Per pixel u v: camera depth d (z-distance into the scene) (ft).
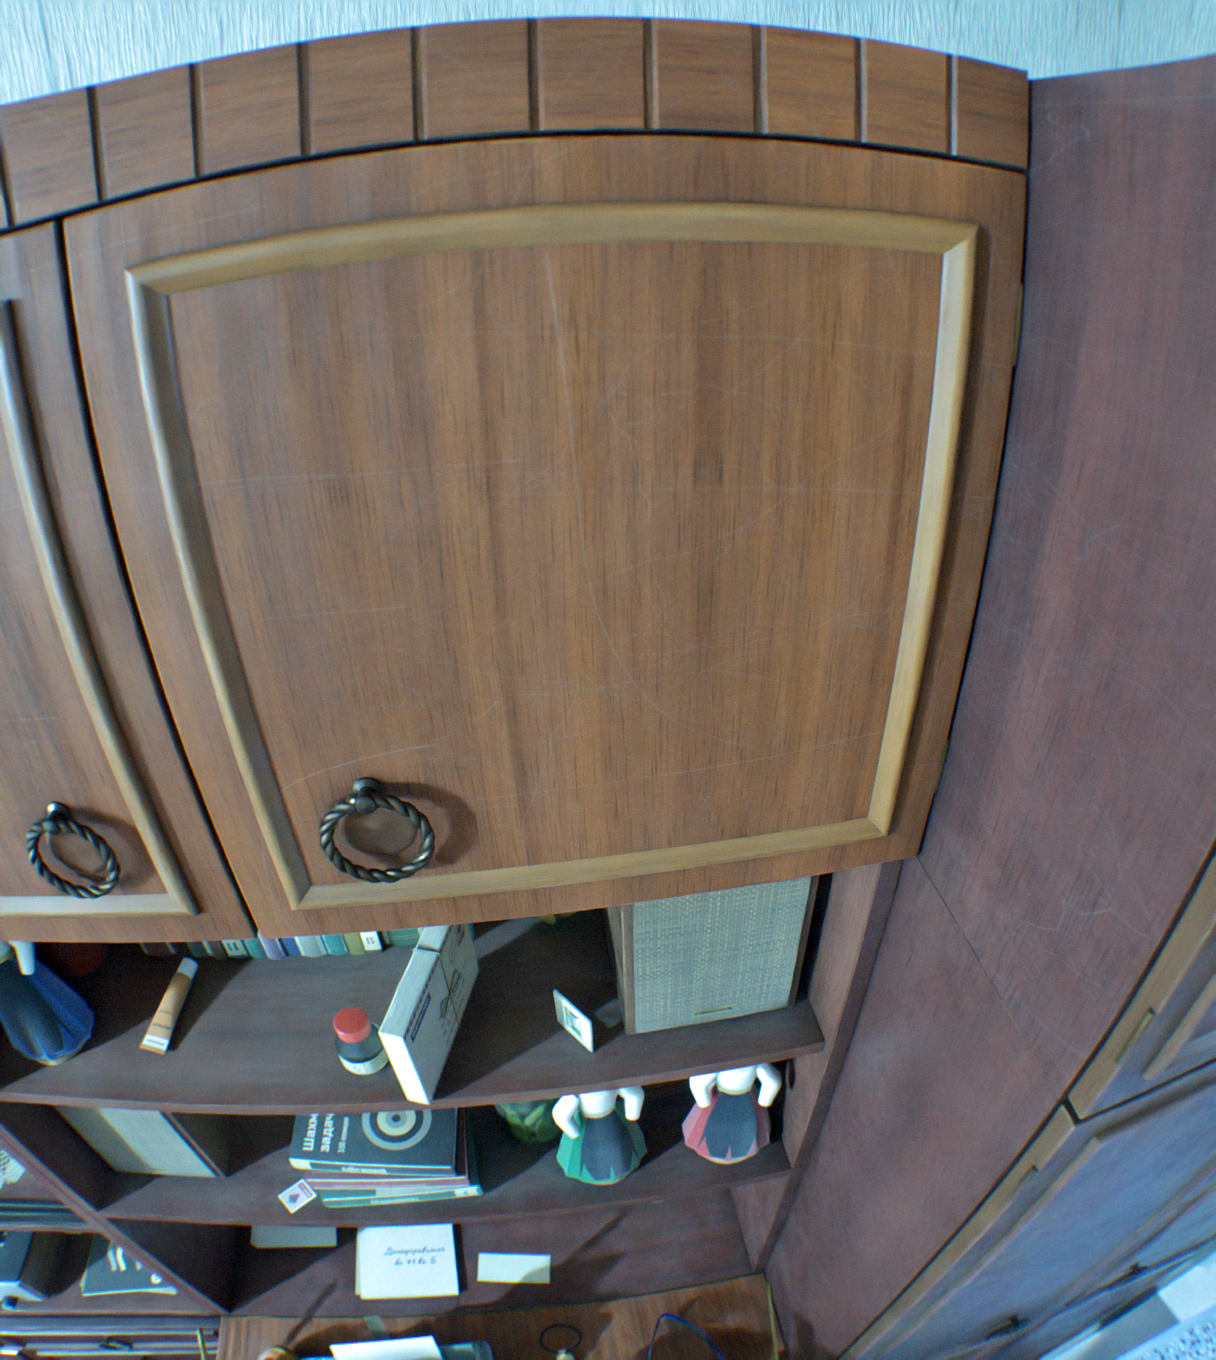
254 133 0.878
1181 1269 3.235
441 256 1.023
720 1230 3.766
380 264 1.013
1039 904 1.331
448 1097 2.191
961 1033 1.622
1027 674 1.340
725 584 1.357
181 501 1.107
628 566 1.311
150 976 2.493
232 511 1.148
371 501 1.183
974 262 1.116
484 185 0.982
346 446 1.134
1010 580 1.363
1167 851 0.994
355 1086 2.203
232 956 2.601
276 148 0.897
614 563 1.304
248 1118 2.895
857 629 1.448
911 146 1.027
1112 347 0.996
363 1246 3.586
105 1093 2.049
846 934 2.135
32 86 1.624
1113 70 0.813
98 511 1.099
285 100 0.863
